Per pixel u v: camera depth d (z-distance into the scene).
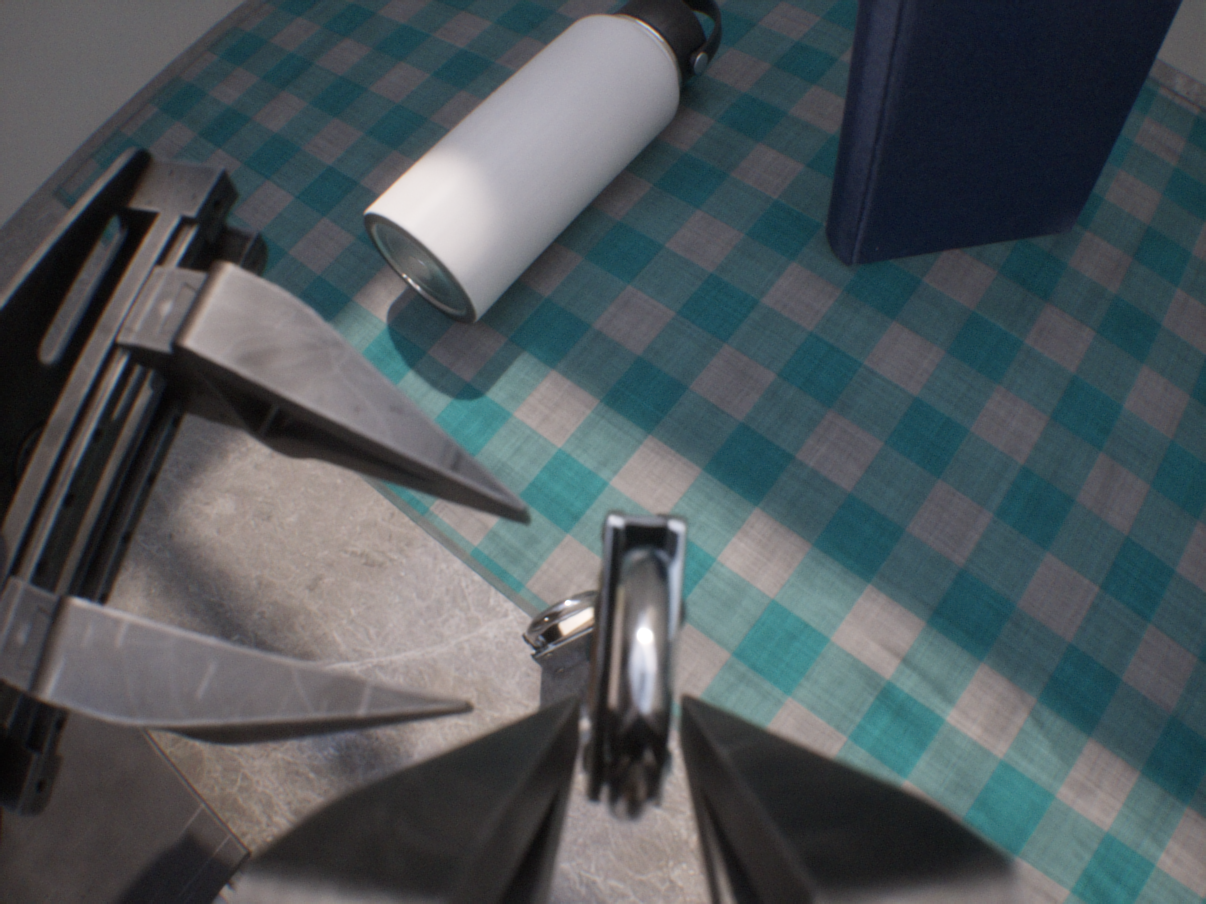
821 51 0.575
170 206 0.173
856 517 0.436
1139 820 0.355
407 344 0.509
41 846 0.361
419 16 0.639
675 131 0.555
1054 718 0.383
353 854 0.071
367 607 0.447
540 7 0.625
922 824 0.076
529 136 0.453
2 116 0.560
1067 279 0.479
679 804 0.390
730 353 0.482
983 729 0.386
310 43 0.645
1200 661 0.381
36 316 0.154
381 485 0.473
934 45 0.341
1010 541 0.421
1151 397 0.443
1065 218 0.477
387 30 0.637
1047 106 0.383
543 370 0.491
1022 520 0.425
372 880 0.066
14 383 0.152
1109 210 0.497
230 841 0.358
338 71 0.623
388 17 0.645
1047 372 0.456
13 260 0.595
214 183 0.175
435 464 0.159
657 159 0.546
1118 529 0.416
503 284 0.474
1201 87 0.537
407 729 0.418
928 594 0.416
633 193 0.536
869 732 0.393
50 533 0.147
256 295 0.155
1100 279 0.477
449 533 0.458
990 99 0.376
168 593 0.462
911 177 0.426
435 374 0.498
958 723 0.389
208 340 0.150
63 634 0.126
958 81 0.363
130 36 0.617
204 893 0.348
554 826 0.116
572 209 0.486
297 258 0.548
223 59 0.655
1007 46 0.344
